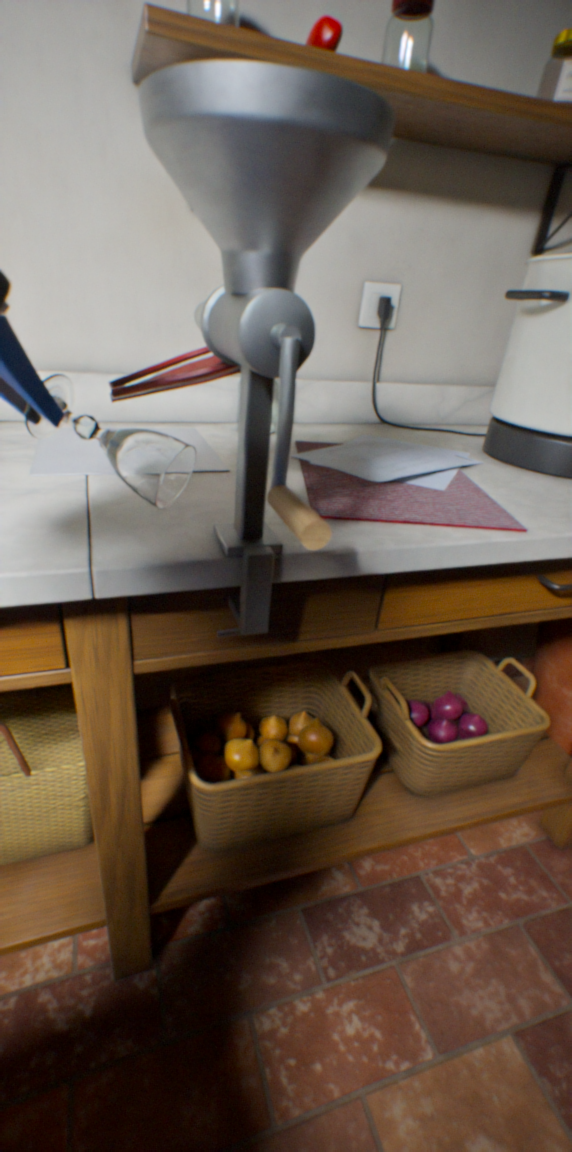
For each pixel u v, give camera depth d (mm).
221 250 430
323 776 945
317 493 716
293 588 651
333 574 577
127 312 959
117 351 985
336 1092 847
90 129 827
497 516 688
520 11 926
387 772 1197
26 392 453
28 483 681
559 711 1426
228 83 322
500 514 696
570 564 781
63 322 937
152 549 534
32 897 893
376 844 1025
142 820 769
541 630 1432
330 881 1144
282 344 393
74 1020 903
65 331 944
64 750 1056
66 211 865
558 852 1248
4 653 575
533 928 1089
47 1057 861
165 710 1312
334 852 1004
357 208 989
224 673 1135
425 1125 825
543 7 933
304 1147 794
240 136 339
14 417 967
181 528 587
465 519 668
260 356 419
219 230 408
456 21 904
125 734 678
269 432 493
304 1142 799
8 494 642
